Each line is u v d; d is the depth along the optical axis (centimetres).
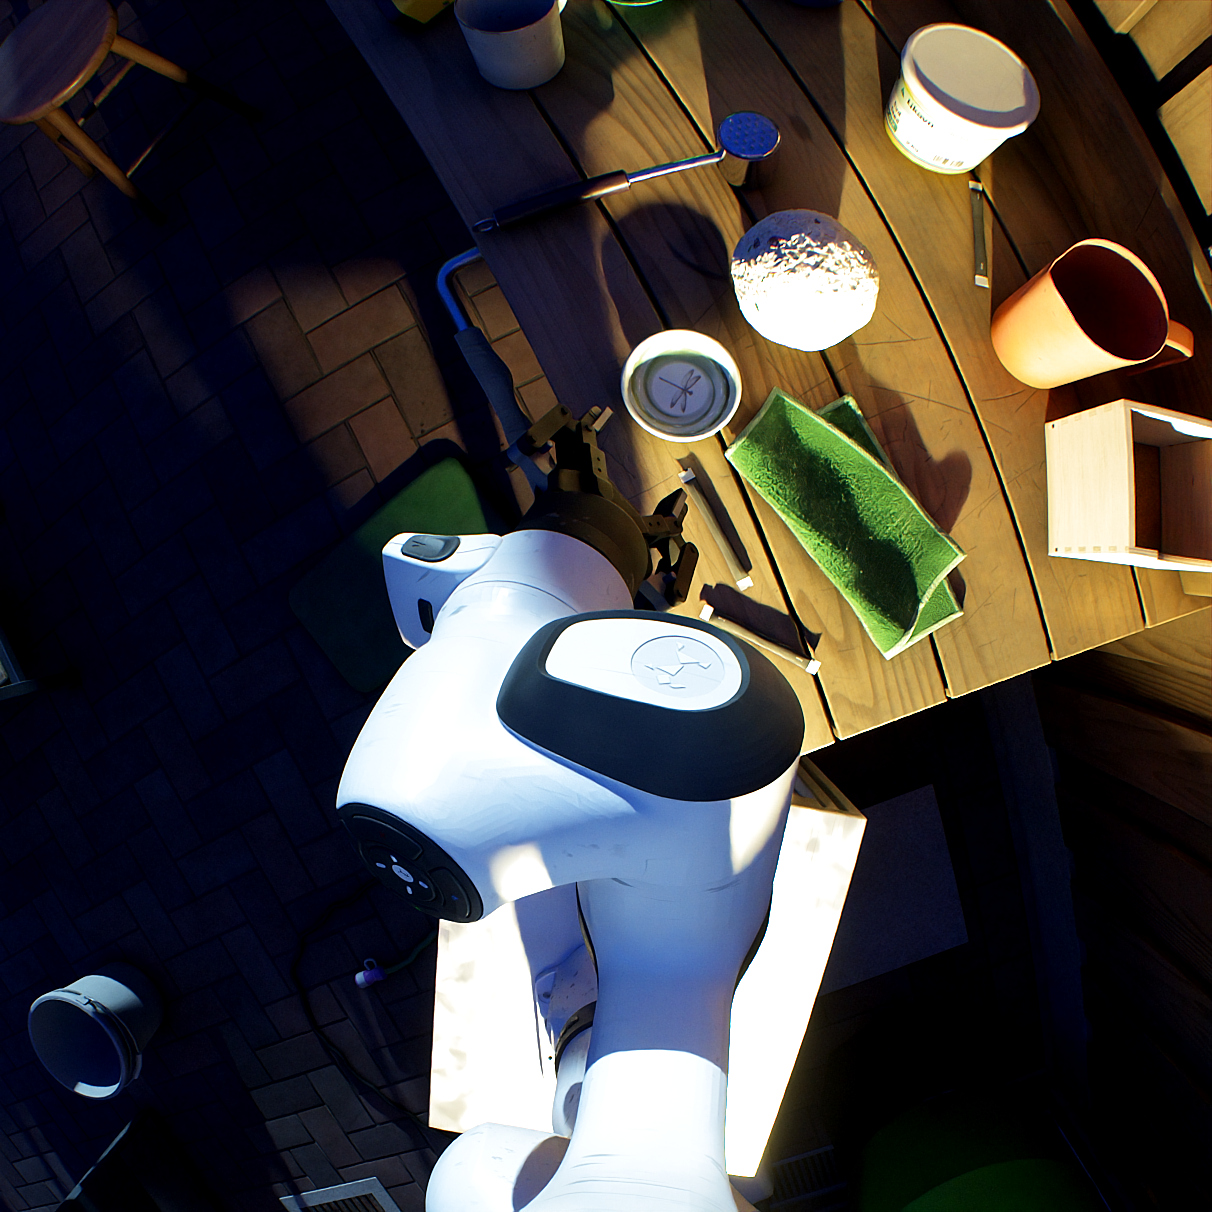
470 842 26.1
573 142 43.7
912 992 158.7
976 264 43.3
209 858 165.7
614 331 51.2
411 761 26.5
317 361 119.7
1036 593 55.3
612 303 50.1
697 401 52.2
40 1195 231.6
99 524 136.0
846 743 138.9
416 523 128.6
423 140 44.4
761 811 26.1
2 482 132.7
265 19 82.8
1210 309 32.3
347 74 90.6
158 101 92.1
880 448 51.9
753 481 53.6
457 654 28.7
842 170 41.8
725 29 36.3
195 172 101.2
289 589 139.0
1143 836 90.2
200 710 151.3
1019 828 142.4
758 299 42.6
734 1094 82.5
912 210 42.5
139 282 112.7
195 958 177.6
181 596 141.4
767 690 25.3
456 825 25.9
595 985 70.5
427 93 42.1
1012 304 40.4
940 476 52.4
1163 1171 107.5
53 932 180.9
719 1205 23.3
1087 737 97.8
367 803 26.5
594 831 26.3
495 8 34.5
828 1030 164.9
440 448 125.2
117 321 116.8
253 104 93.8
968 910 149.2
